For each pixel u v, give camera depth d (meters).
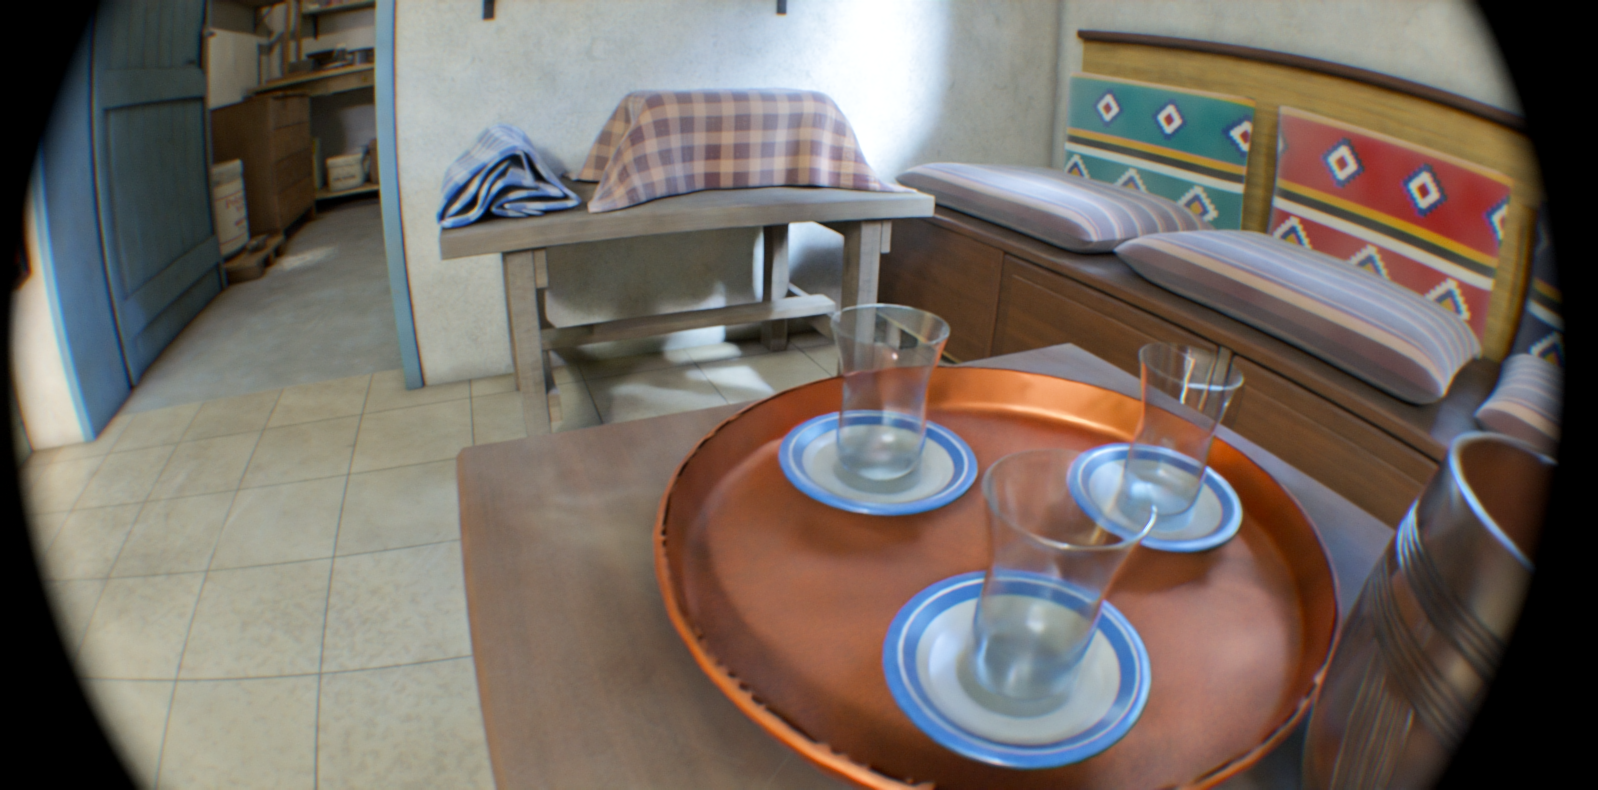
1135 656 0.243
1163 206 1.213
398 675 0.686
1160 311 0.917
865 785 0.191
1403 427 0.562
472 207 1.020
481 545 0.335
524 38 1.253
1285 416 0.729
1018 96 1.795
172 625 0.642
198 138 1.804
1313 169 1.021
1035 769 0.218
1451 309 0.775
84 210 0.998
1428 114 0.825
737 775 0.221
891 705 0.253
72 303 0.954
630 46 1.352
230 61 2.653
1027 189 1.233
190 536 0.829
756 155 1.192
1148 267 0.958
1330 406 0.666
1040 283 1.148
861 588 0.321
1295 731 0.207
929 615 0.278
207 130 1.862
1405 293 0.746
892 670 0.246
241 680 0.604
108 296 1.182
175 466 1.005
